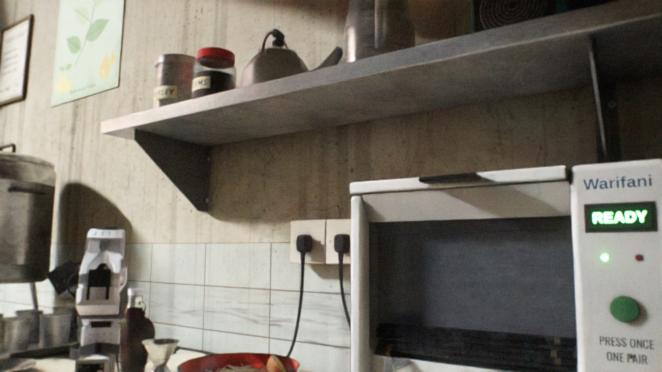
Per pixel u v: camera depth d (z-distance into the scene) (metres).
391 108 0.879
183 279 1.202
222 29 1.220
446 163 0.866
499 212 0.573
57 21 1.689
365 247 0.657
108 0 1.514
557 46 0.604
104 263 0.821
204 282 1.161
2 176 1.302
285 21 1.108
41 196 1.383
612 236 0.492
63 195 1.545
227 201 1.148
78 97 1.549
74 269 0.780
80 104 1.546
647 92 0.709
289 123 0.982
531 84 0.744
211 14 1.248
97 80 1.498
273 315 1.040
